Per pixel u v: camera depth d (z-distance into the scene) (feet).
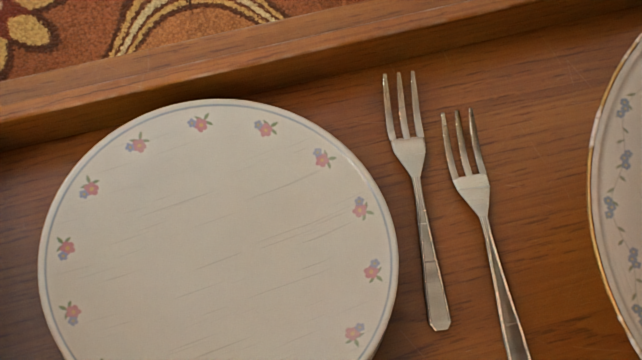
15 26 5.026
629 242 1.928
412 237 2.289
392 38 2.334
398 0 2.388
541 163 2.356
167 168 2.228
